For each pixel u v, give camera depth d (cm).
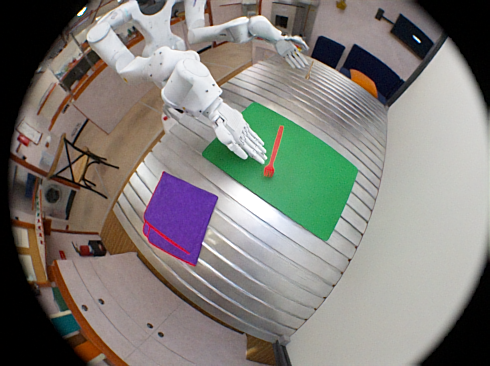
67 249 36.8
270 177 39.4
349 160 42.3
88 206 102.1
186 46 143.9
